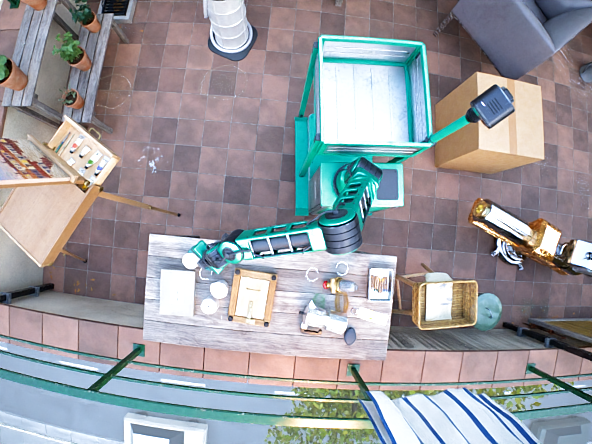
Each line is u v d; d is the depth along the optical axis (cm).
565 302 217.9
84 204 132.4
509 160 177.2
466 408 68.9
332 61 128.4
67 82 207.6
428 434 59.4
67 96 170.1
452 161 195.4
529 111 165.6
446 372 157.6
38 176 102.2
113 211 207.3
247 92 212.1
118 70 209.2
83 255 205.8
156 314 134.3
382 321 137.4
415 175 215.0
